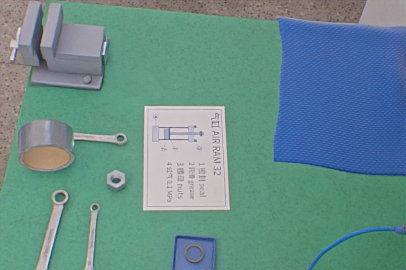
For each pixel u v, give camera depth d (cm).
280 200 125.6
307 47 142.4
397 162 130.5
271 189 126.6
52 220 120.7
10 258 117.9
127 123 131.7
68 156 123.9
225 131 131.9
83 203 123.4
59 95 134.0
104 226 121.5
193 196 125.1
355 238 122.8
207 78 137.6
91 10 144.3
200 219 123.1
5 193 123.6
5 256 118.0
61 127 120.9
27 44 125.6
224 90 136.4
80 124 131.1
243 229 122.6
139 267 118.3
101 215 122.5
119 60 138.6
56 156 126.3
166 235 121.3
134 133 130.8
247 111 134.4
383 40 143.6
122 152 128.7
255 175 127.8
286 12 252.7
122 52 139.6
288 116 134.2
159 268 118.4
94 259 118.6
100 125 131.2
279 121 133.5
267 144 131.1
